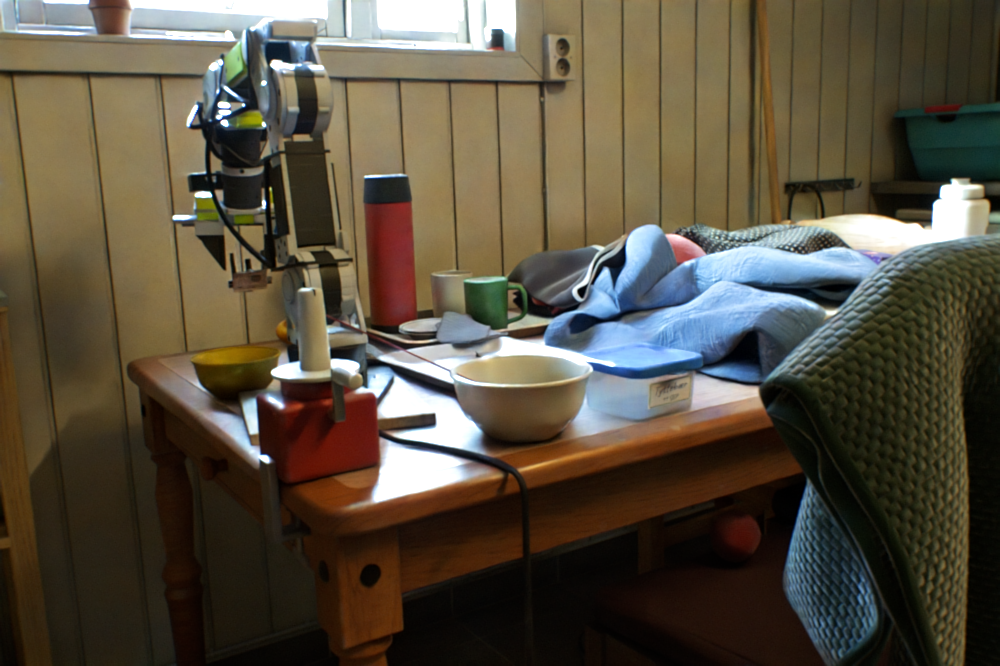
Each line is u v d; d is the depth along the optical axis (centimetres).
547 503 102.8
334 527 85.2
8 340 133.5
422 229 197.0
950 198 165.8
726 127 240.9
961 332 74.4
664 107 228.2
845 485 72.3
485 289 162.2
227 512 182.6
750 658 103.9
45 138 156.4
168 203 168.9
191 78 167.7
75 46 155.5
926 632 69.3
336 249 115.8
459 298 174.2
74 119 158.4
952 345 73.1
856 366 69.6
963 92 293.3
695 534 214.7
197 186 142.7
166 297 170.6
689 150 234.6
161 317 170.6
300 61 119.0
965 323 74.5
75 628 170.3
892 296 72.5
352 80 184.1
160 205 167.8
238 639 187.5
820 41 255.5
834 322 72.9
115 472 170.1
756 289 135.3
